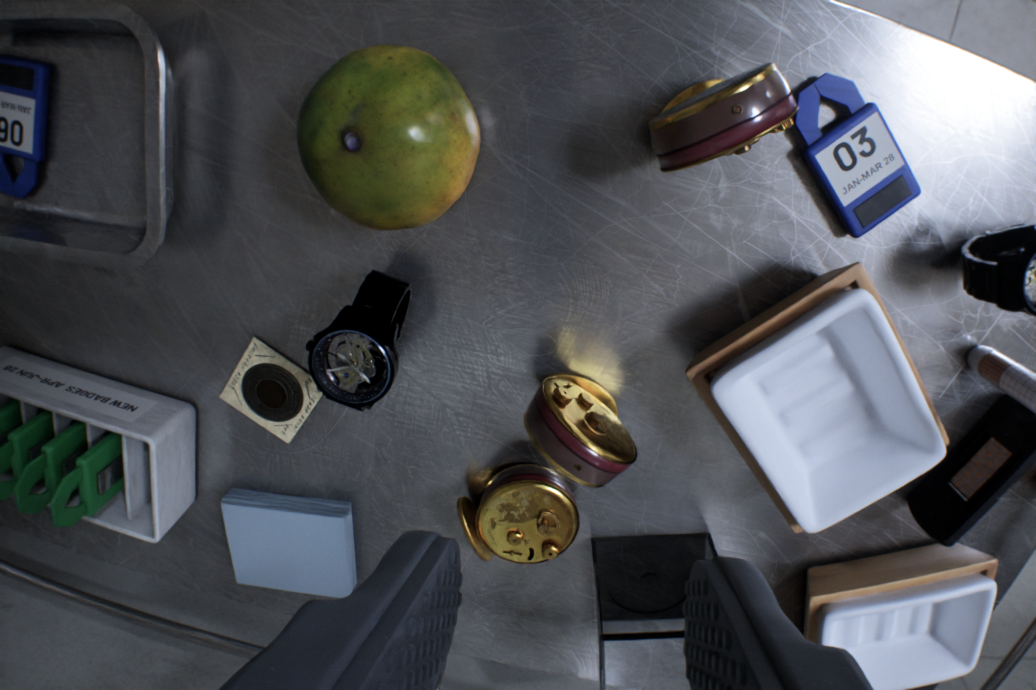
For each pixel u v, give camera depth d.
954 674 0.328
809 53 0.254
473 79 0.267
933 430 0.267
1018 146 0.261
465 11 0.257
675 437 0.330
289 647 0.066
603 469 0.266
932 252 0.284
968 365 0.305
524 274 0.300
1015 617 0.663
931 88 0.255
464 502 0.335
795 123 0.260
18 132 0.273
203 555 0.385
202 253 0.305
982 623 0.312
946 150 0.265
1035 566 0.789
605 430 0.277
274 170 0.287
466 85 0.269
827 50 0.253
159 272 0.311
